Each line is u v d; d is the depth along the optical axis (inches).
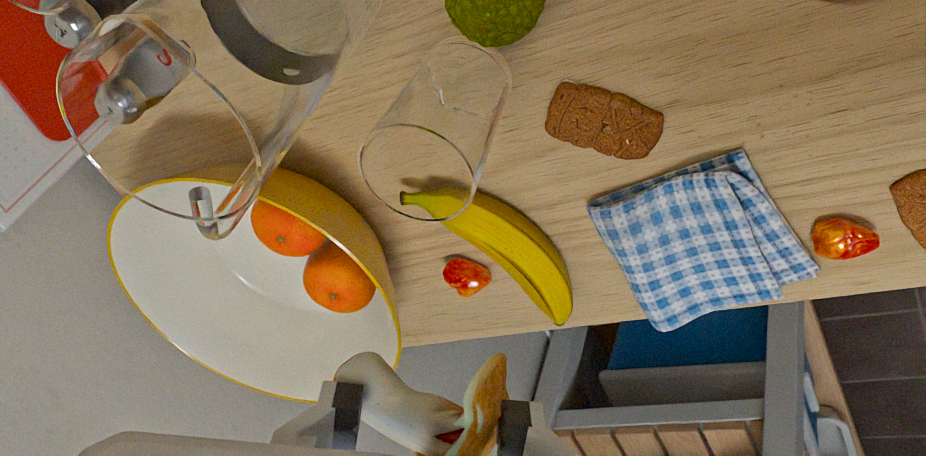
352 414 11.07
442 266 27.21
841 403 60.54
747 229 21.41
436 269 27.39
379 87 22.91
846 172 20.53
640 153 21.57
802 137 20.23
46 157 23.93
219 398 32.93
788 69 19.15
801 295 23.62
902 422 68.60
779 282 22.75
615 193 22.89
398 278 28.28
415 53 21.80
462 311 28.49
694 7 18.79
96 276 29.19
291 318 30.01
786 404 45.23
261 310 30.00
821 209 21.47
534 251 23.94
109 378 28.99
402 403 11.78
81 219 29.06
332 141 24.81
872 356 64.60
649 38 19.61
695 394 54.07
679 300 23.66
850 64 18.65
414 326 29.85
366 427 40.27
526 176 23.55
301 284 29.36
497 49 20.99
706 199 21.27
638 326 58.27
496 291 27.27
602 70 20.54
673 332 56.38
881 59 18.38
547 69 20.97
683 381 53.54
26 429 26.26
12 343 26.32
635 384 55.15
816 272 22.28
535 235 24.08
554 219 24.36
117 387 29.20
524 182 23.72
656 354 55.43
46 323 27.37
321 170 25.79
